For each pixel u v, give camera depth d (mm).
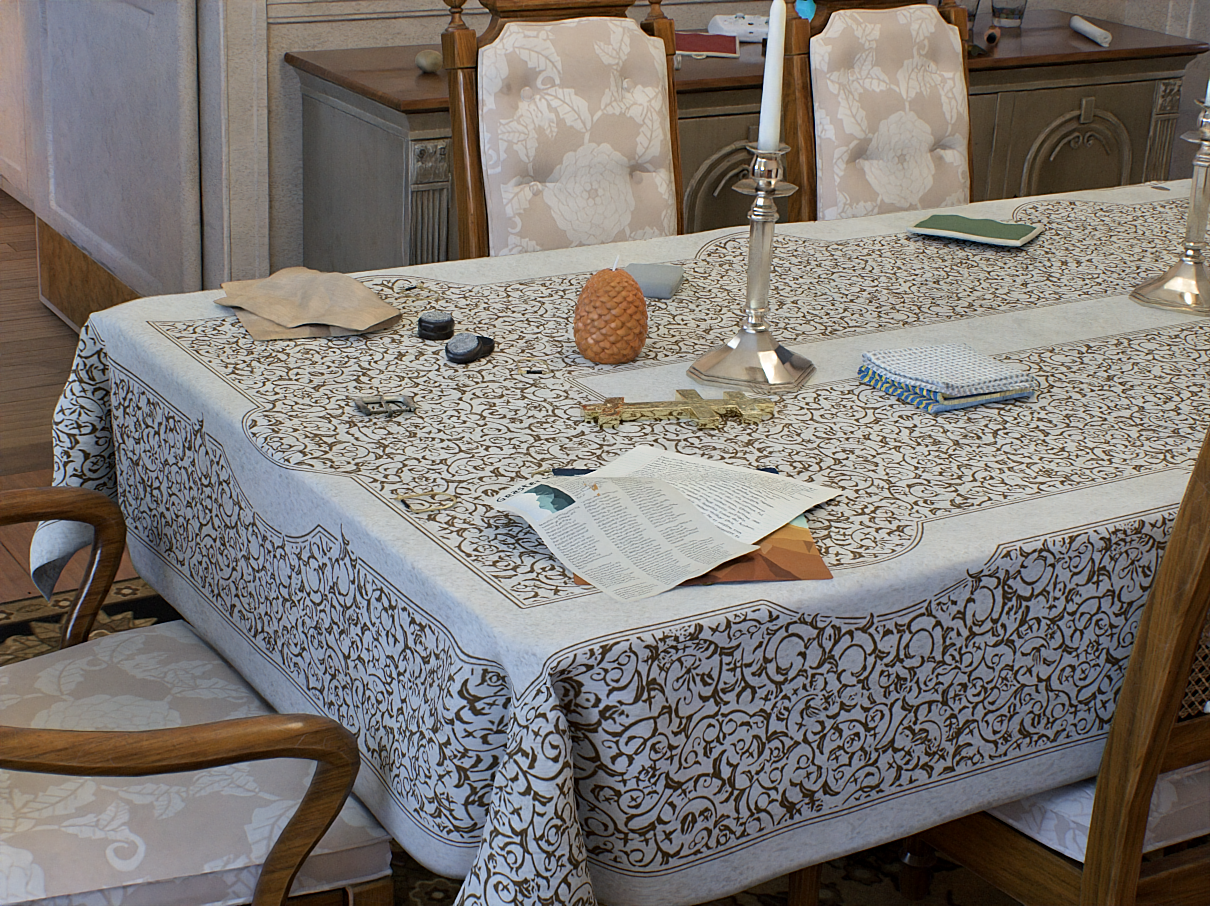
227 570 2135
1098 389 2282
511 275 2607
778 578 1746
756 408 2135
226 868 1839
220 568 2151
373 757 1875
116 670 2134
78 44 4459
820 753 1787
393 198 3700
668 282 2535
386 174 3709
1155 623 1836
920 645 1810
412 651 1787
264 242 4029
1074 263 2781
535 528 1786
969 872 2765
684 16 4397
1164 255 2842
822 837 1822
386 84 3668
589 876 1656
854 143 3313
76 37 4464
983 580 1827
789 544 1820
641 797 1688
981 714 1879
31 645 3271
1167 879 1988
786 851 1805
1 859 1802
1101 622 1925
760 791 1762
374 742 1872
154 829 1855
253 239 4023
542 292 2541
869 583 1758
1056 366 2353
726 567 1762
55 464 2430
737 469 1998
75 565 3583
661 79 3192
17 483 3921
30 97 4809
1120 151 4530
